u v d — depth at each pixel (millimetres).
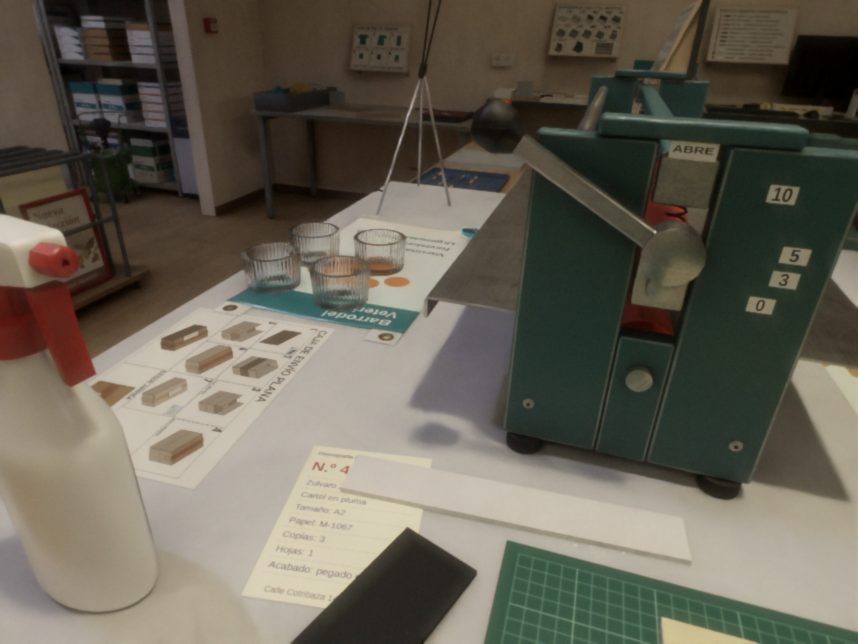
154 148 4414
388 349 638
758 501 442
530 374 455
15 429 285
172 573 367
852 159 325
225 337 650
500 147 359
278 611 345
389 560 375
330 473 454
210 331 661
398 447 487
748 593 367
